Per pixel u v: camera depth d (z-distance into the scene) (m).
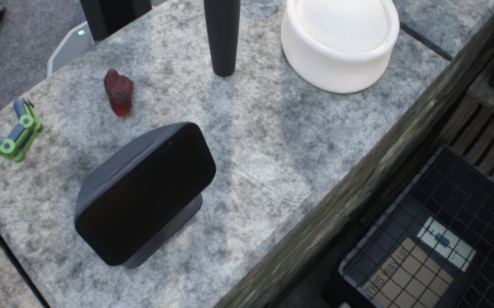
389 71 0.633
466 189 1.334
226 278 0.474
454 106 1.794
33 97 0.595
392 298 1.375
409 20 0.696
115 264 0.397
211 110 0.586
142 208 0.394
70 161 0.543
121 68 0.623
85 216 0.351
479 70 1.829
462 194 1.362
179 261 0.480
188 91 0.603
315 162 0.551
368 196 1.298
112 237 0.381
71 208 0.511
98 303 0.454
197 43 0.651
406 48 0.659
